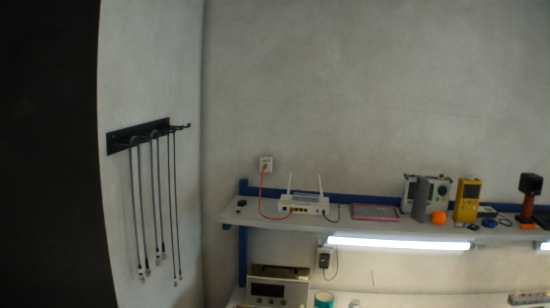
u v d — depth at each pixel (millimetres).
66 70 528
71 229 573
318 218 1342
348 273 1643
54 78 503
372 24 1401
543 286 1490
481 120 1401
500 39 1310
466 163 1451
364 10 1394
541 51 1278
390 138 1487
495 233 1179
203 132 1614
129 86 986
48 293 507
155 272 1225
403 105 1450
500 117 1381
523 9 1254
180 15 1269
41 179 497
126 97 977
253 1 1458
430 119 1442
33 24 435
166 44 1190
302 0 1426
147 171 1144
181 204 1450
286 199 1438
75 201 582
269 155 1587
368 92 1464
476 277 1545
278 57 1493
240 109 1565
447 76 1391
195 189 1603
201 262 1731
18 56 419
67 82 535
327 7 1416
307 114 1524
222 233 1702
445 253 1548
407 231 1225
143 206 1128
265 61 1506
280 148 1573
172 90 1284
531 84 1321
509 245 1485
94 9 567
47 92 492
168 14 1170
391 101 1455
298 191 1533
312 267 1665
